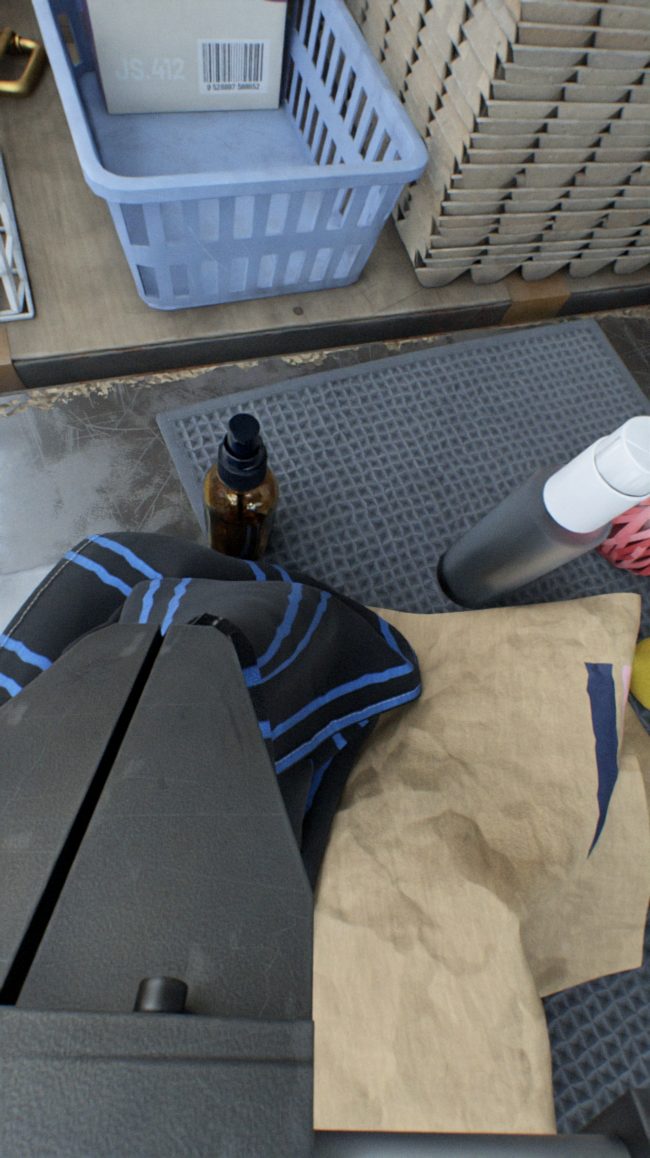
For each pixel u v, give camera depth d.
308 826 0.251
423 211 0.370
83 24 0.440
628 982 0.267
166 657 0.107
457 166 0.335
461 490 0.354
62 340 0.345
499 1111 0.194
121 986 0.059
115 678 0.101
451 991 0.207
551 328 0.423
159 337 0.359
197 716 0.094
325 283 0.393
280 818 0.078
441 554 0.334
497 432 0.377
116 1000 0.058
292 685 0.229
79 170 0.399
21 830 0.074
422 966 0.214
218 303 0.378
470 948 0.203
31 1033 0.051
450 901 0.211
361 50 0.346
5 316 0.339
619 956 0.263
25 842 0.073
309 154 0.437
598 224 0.410
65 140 0.408
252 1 0.385
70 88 0.285
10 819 0.076
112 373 0.368
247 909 0.067
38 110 0.414
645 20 0.273
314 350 0.380
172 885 0.069
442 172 0.339
